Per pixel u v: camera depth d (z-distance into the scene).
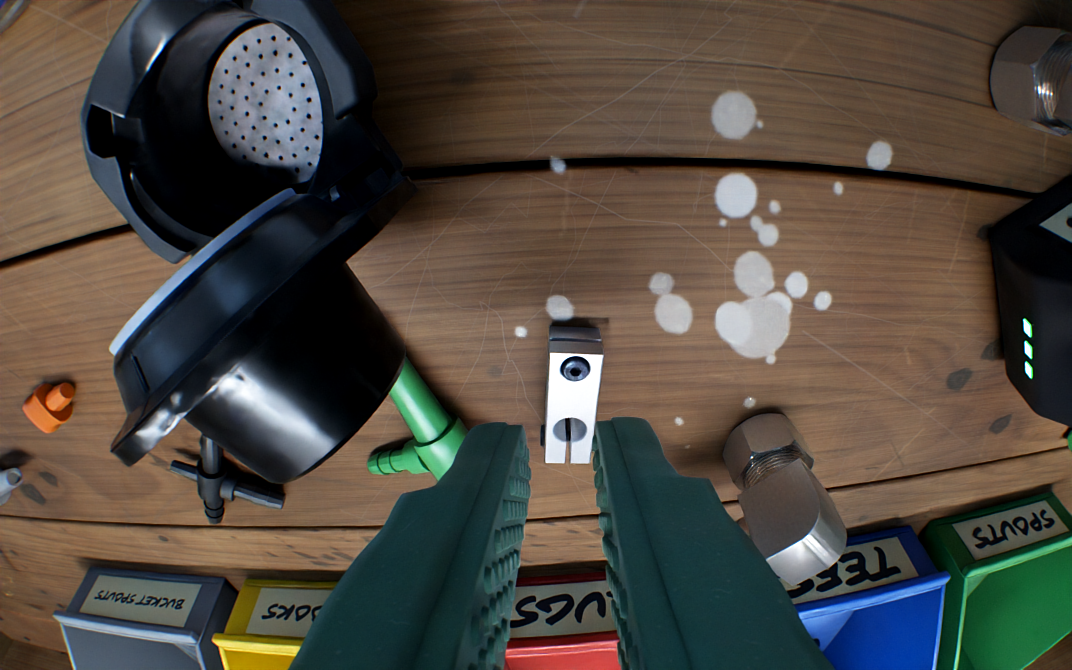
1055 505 0.247
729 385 0.167
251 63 0.082
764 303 0.148
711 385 0.166
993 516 0.244
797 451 0.163
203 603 0.192
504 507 0.064
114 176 0.066
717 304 0.147
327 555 0.200
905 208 0.132
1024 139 0.119
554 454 0.155
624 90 0.106
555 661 0.281
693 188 0.124
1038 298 0.120
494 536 0.056
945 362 0.173
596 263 0.134
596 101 0.107
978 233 0.140
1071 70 0.081
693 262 0.137
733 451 0.174
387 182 0.082
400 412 0.142
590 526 0.205
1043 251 0.118
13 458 0.143
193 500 0.171
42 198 0.089
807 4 0.096
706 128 0.114
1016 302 0.134
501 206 0.121
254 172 0.097
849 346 0.163
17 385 0.122
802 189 0.127
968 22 0.098
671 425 0.175
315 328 0.060
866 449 0.198
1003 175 0.127
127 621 0.175
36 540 0.178
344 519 0.187
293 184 0.103
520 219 0.124
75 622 0.162
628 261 0.135
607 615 0.207
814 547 0.137
